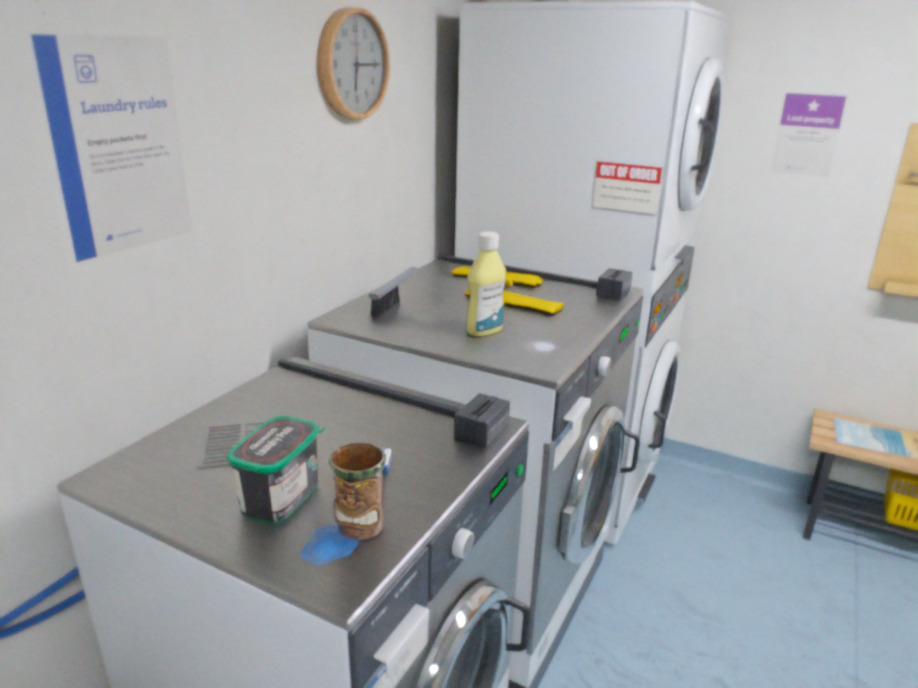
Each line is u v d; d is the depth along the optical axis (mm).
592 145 2183
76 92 1276
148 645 1339
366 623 1038
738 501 3011
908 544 2759
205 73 1529
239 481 1176
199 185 1581
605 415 1966
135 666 1404
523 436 1536
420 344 1737
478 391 1668
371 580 1075
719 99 2433
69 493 1274
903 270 2564
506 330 1836
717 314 2971
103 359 1451
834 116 2509
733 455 3156
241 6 1578
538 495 1691
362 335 1787
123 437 1538
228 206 1673
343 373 1755
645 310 2290
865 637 2307
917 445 2614
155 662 1351
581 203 2267
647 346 2368
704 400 3135
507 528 1583
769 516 2916
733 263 2865
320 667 1070
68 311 1357
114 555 1273
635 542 2746
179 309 1605
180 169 1524
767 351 2923
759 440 3076
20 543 1365
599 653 2231
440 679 1275
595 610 2405
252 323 1835
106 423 1490
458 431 1456
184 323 1628
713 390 3098
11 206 1216
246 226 1741
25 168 1223
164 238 1525
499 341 1766
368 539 1165
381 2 2035
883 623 2366
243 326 1807
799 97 2542
